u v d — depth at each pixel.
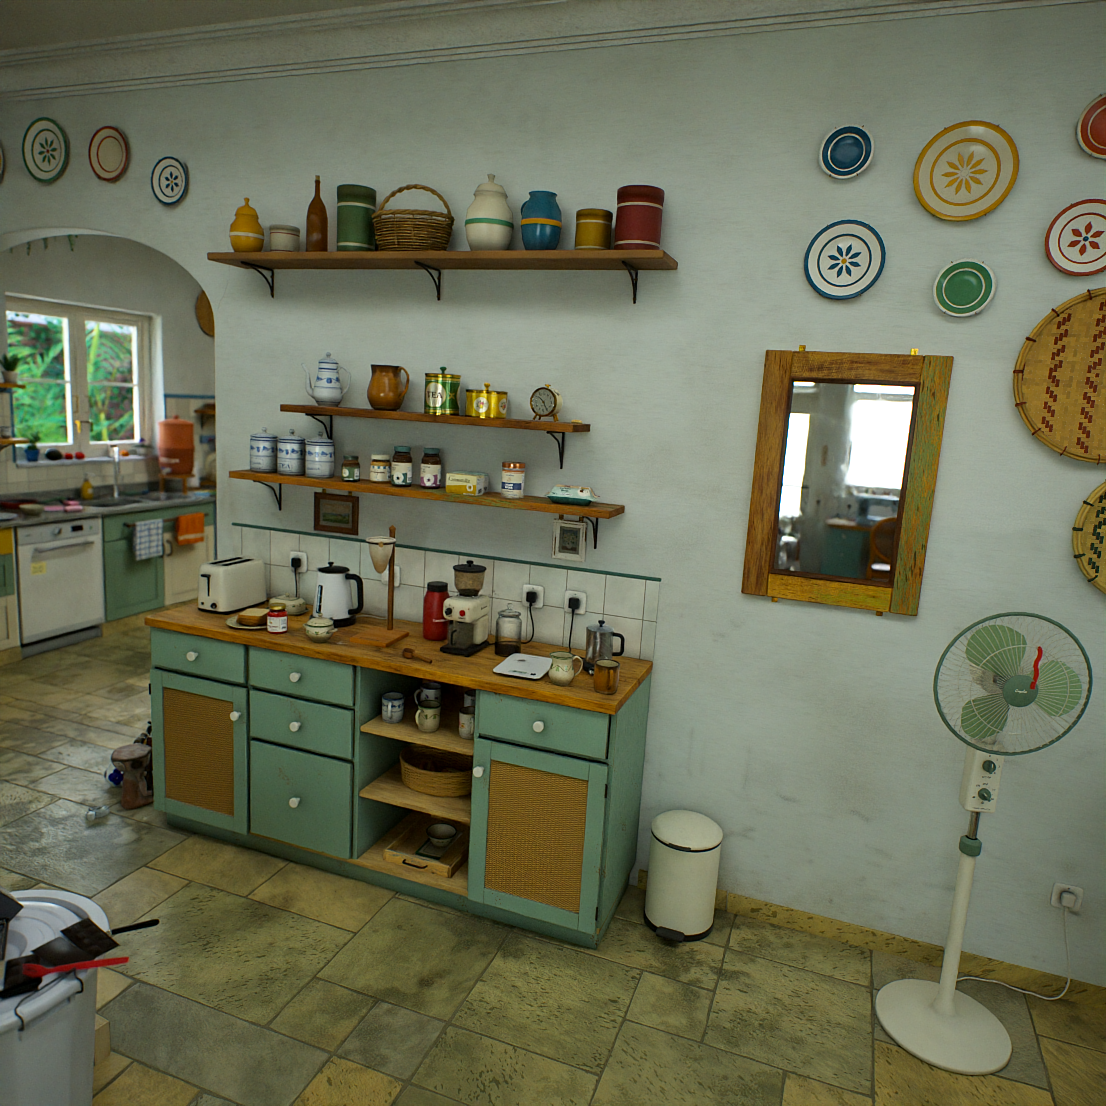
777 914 2.986
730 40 2.635
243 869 3.136
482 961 2.705
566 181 2.884
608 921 2.919
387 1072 2.243
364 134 3.128
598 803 2.643
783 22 2.555
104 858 3.154
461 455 3.180
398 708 2.992
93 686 4.879
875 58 2.501
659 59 2.718
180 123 3.411
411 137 3.063
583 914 2.721
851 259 2.596
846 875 2.891
